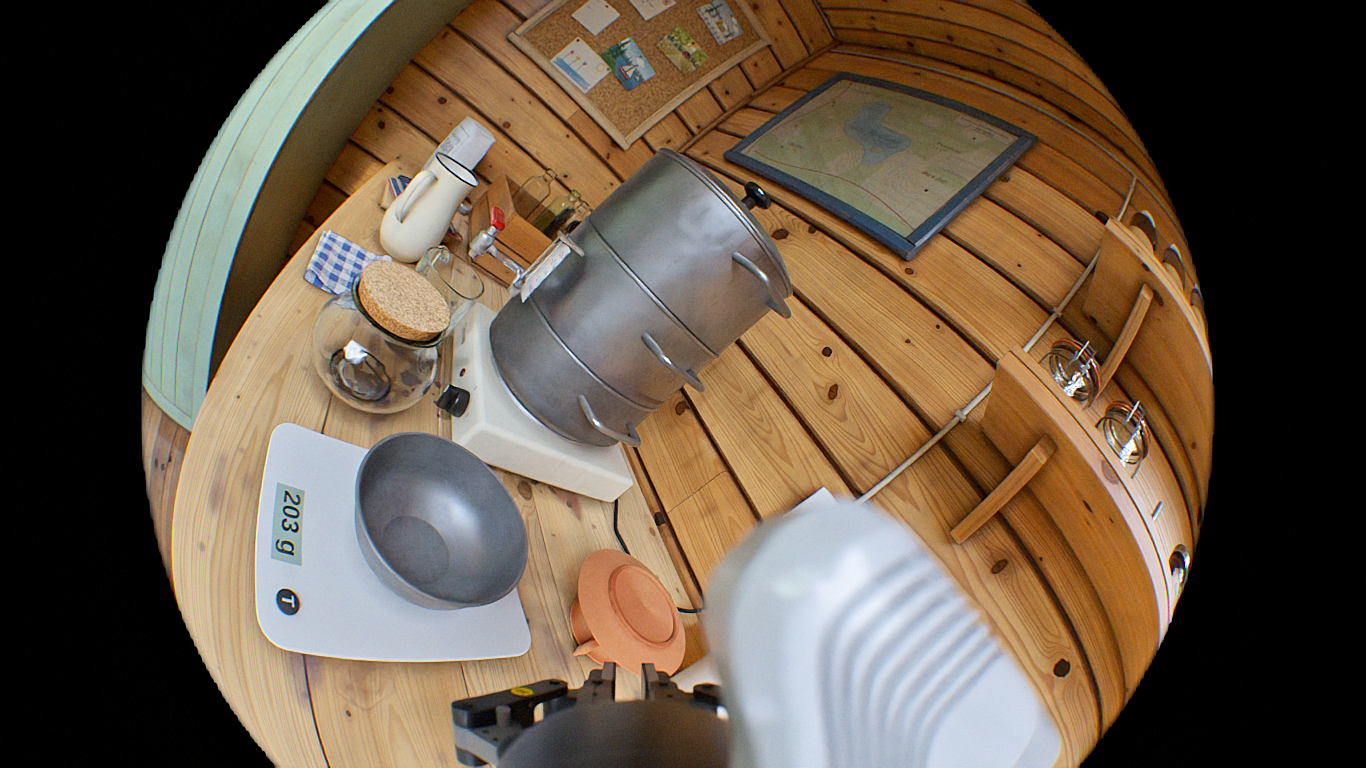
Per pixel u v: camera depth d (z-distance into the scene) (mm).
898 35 710
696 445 693
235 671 73
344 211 446
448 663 231
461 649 233
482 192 992
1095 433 215
